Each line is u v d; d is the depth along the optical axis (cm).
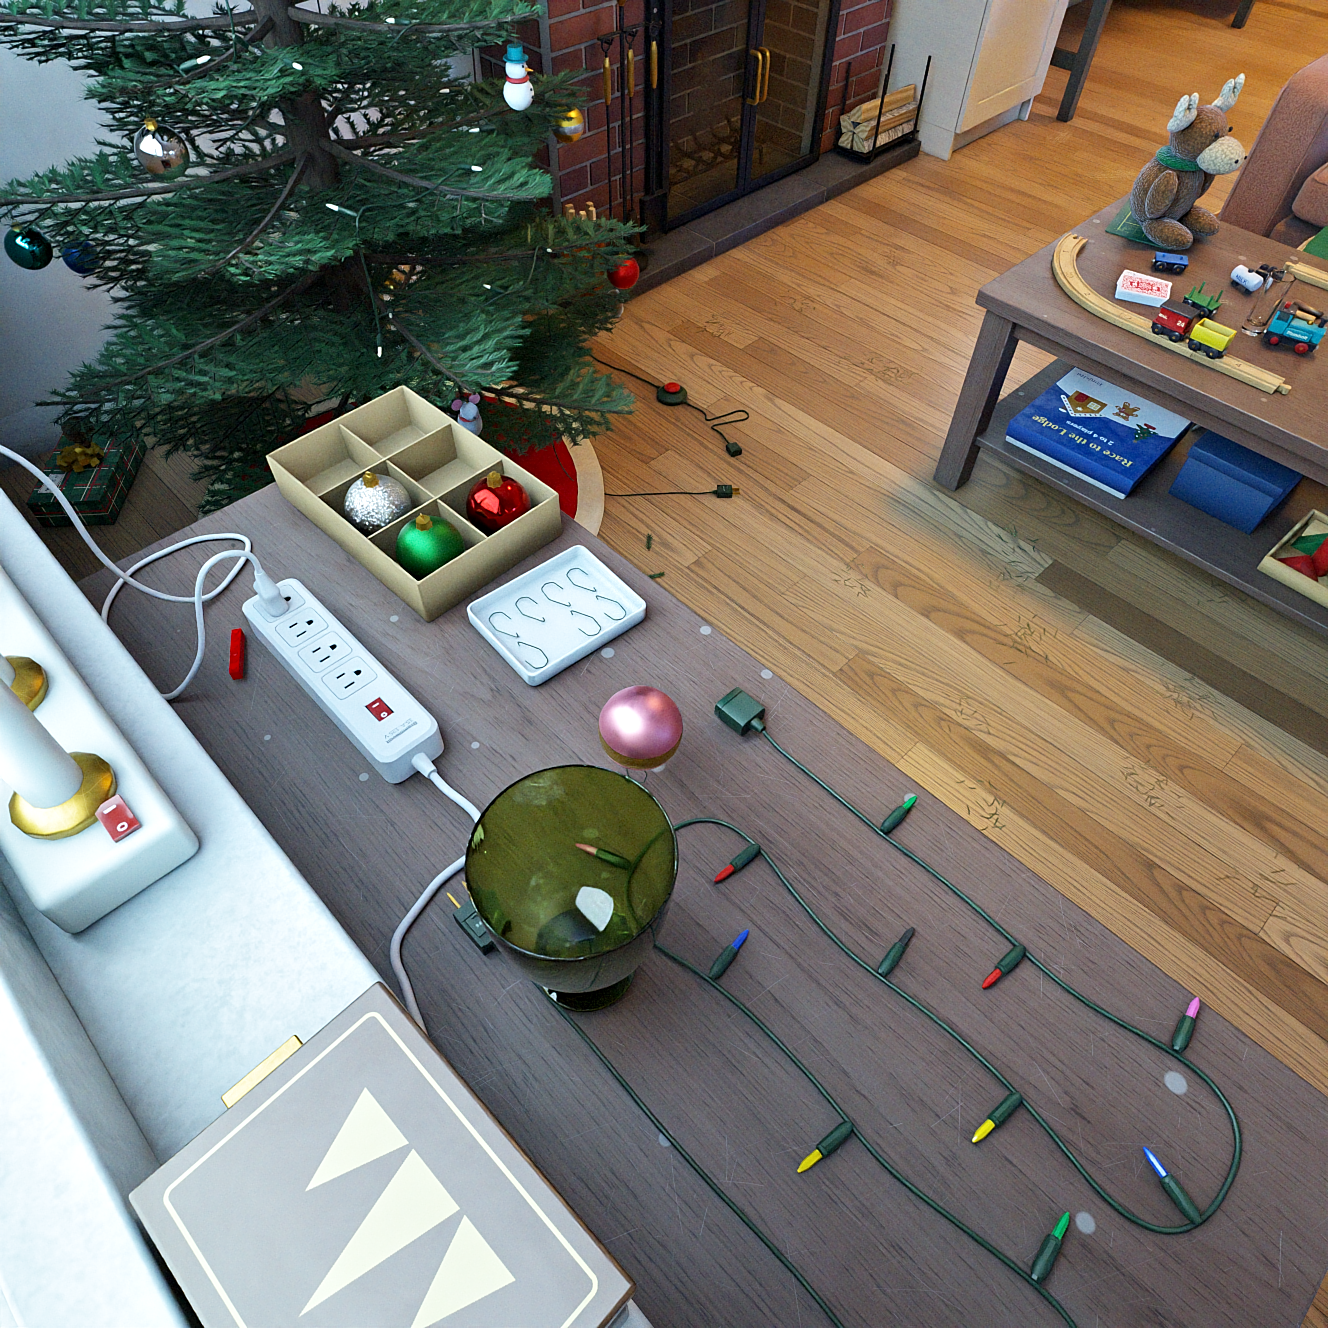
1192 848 151.3
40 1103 30.7
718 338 242.5
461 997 60.0
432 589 77.8
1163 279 174.8
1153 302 168.6
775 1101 56.3
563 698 75.1
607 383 167.6
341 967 39.9
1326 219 213.5
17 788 38.2
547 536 85.5
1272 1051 131.4
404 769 69.2
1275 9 407.9
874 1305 50.0
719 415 222.0
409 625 79.8
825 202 290.4
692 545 194.2
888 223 282.4
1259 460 173.0
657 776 70.6
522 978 60.8
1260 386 152.9
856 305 253.2
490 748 72.0
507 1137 29.3
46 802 39.2
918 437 217.5
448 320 148.5
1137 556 193.4
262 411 161.7
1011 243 275.5
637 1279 50.6
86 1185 29.2
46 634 47.5
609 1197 53.0
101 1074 35.9
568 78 156.8
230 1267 27.0
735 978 61.0
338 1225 27.7
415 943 62.3
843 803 69.0
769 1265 51.1
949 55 290.4
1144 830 153.3
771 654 175.9
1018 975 61.3
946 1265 51.1
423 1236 27.6
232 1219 27.8
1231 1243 51.9
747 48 247.3
